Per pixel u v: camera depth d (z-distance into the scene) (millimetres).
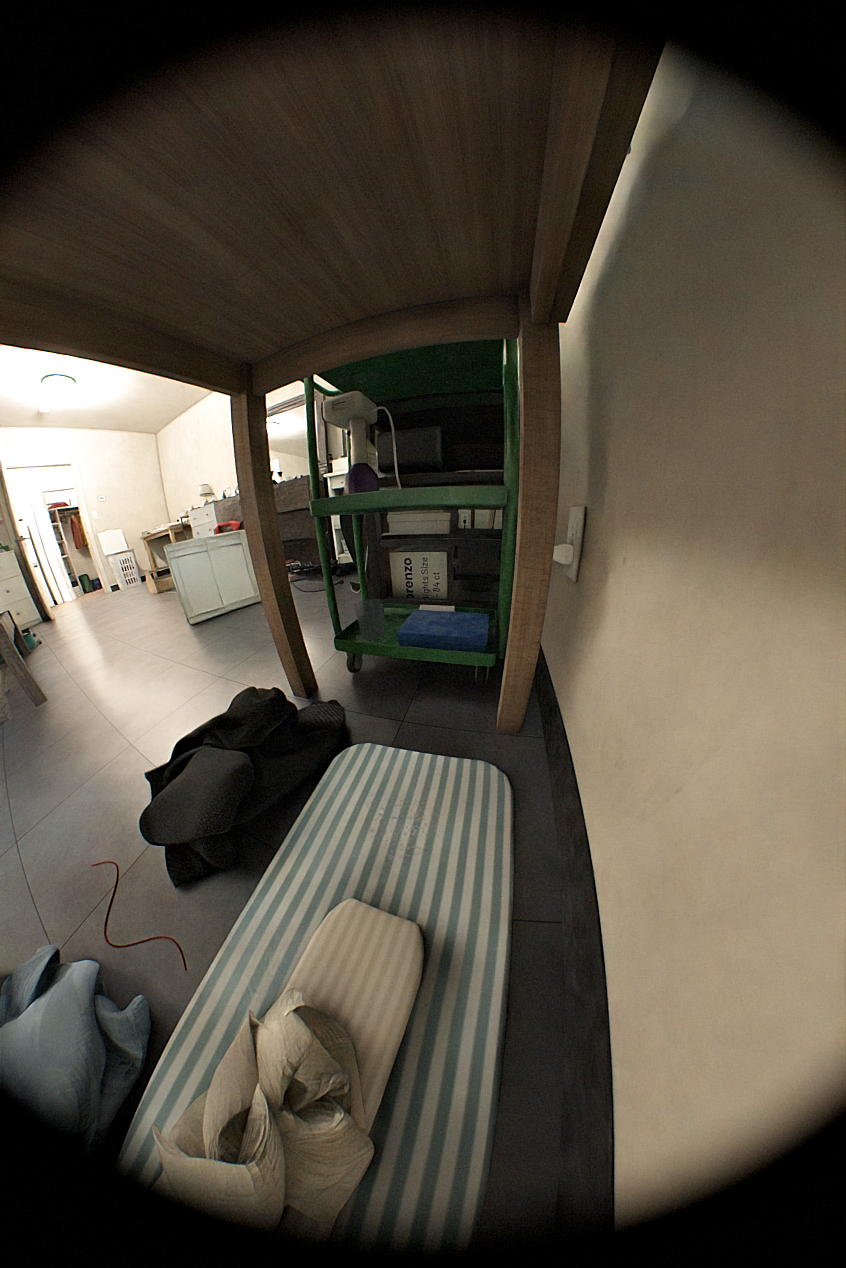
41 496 1468
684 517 122
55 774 219
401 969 120
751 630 76
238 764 276
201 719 462
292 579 1706
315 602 1233
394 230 98
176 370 174
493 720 496
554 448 255
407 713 523
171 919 130
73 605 1879
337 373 387
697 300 54
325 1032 65
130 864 164
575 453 329
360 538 688
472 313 203
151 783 260
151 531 2819
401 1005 93
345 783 336
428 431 609
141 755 337
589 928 128
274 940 138
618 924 104
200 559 977
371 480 456
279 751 384
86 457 1574
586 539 310
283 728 388
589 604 299
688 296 58
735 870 51
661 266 61
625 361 147
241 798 271
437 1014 95
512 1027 87
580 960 116
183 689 555
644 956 69
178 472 2668
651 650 162
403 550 854
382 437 637
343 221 82
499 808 298
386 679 636
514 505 419
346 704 546
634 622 190
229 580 1125
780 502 55
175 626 999
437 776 352
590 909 140
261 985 96
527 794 340
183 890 166
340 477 1849
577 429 306
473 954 144
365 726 486
